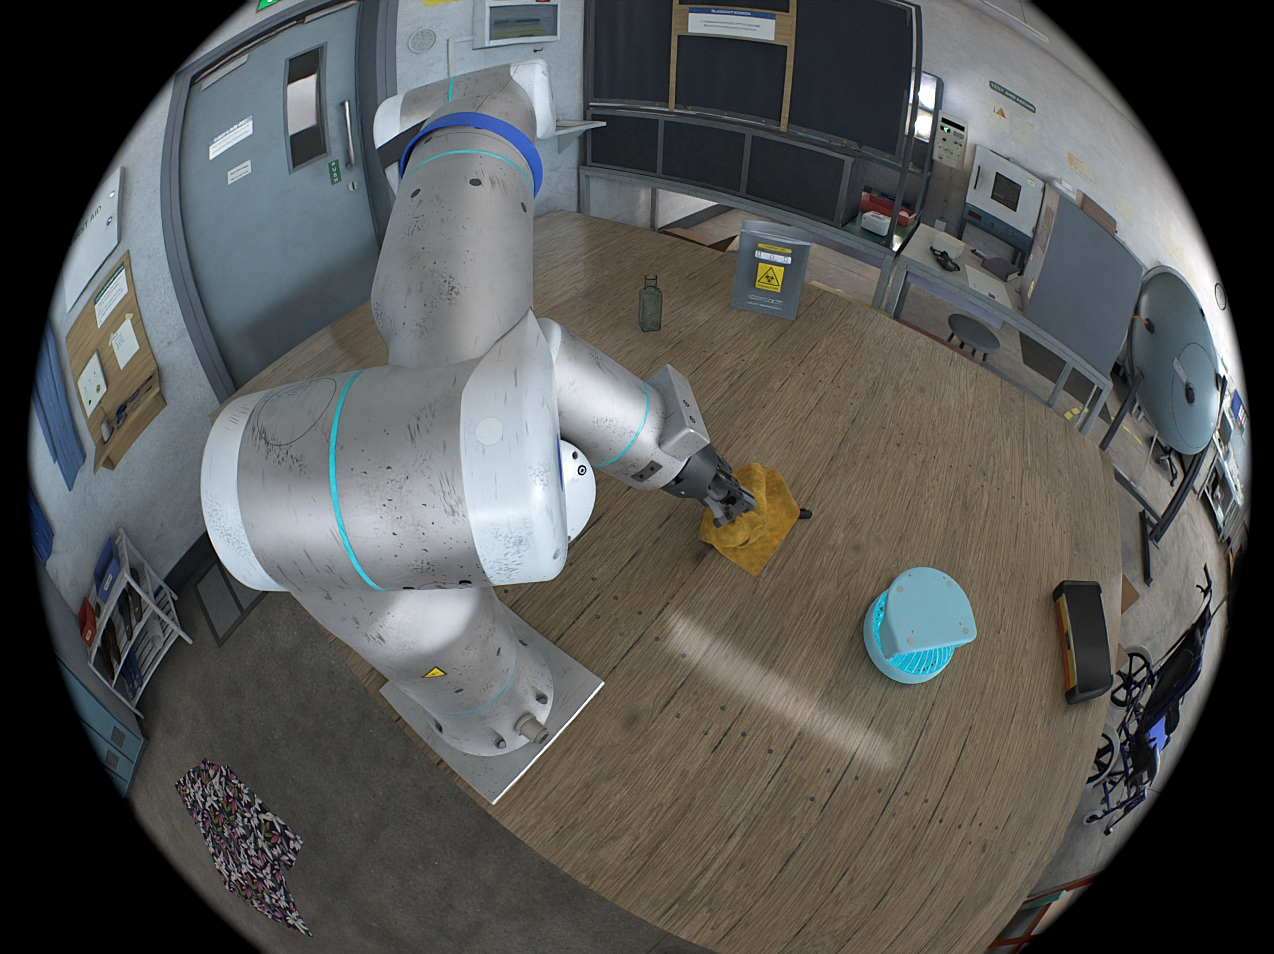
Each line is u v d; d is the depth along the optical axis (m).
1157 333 1.006
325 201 1.480
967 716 0.483
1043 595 0.593
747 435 0.812
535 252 1.288
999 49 1.596
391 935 0.679
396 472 0.190
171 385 1.091
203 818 0.673
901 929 0.281
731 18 1.302
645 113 1.903
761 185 1.834
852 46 1.145
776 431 0.821
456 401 0.199
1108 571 0.605
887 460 0.784
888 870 0.358
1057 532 0.677
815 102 1.436
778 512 0.687
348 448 0.188
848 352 0.996
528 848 0.990
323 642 1.334
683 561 0.652
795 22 1.181
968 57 2.001
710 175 1.940
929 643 0.483
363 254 1.792
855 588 0.623
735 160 1.820
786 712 0.513
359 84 1.215
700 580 0.633
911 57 1.023
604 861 0.396
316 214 1.480
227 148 0.888
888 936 0.278
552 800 0.442
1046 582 0.609
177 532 1.294
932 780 0.432
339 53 1.012
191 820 0.611
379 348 0.978
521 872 0.937
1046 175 2.340
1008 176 2.358
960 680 0.520
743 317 1.064
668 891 0.371
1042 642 0.537
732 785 0.457
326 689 1.227
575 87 1.956
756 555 0.654
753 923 0.335
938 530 0.686
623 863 0.395
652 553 0.660
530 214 0.297
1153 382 1.147
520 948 0.752
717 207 3.715
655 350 0.965
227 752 0.963
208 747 0.939
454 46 1.306
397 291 0.232
